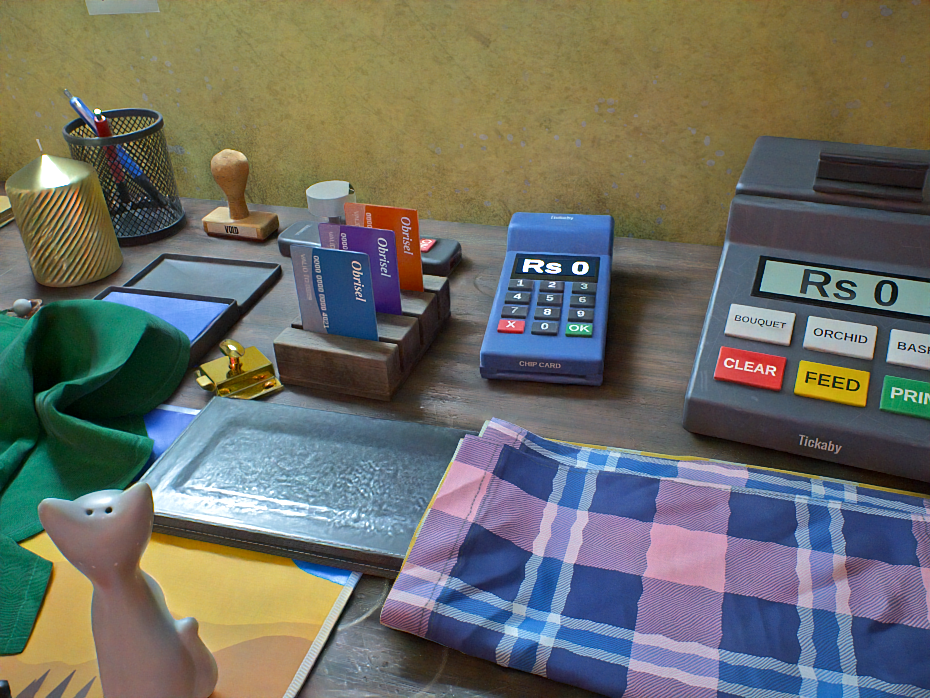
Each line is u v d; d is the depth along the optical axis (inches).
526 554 16.27
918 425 17.57
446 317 24.40
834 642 14.44
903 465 17.77
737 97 25.46
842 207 19.77
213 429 19.77
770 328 19.29
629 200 28.17
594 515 17.21
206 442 19.37
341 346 21.27
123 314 21.32
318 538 16.69
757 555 16.14
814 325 19.08
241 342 24.05
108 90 31.98
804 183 20.64
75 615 15.94
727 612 15.06
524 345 21.49
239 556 17.02
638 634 14.74
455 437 19.15
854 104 24.61
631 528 16.86
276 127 30.68
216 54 29.85
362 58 28.32
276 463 18.57
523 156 28.46
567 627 14.88
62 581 16.66
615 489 17.79
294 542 16.75
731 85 25.33
